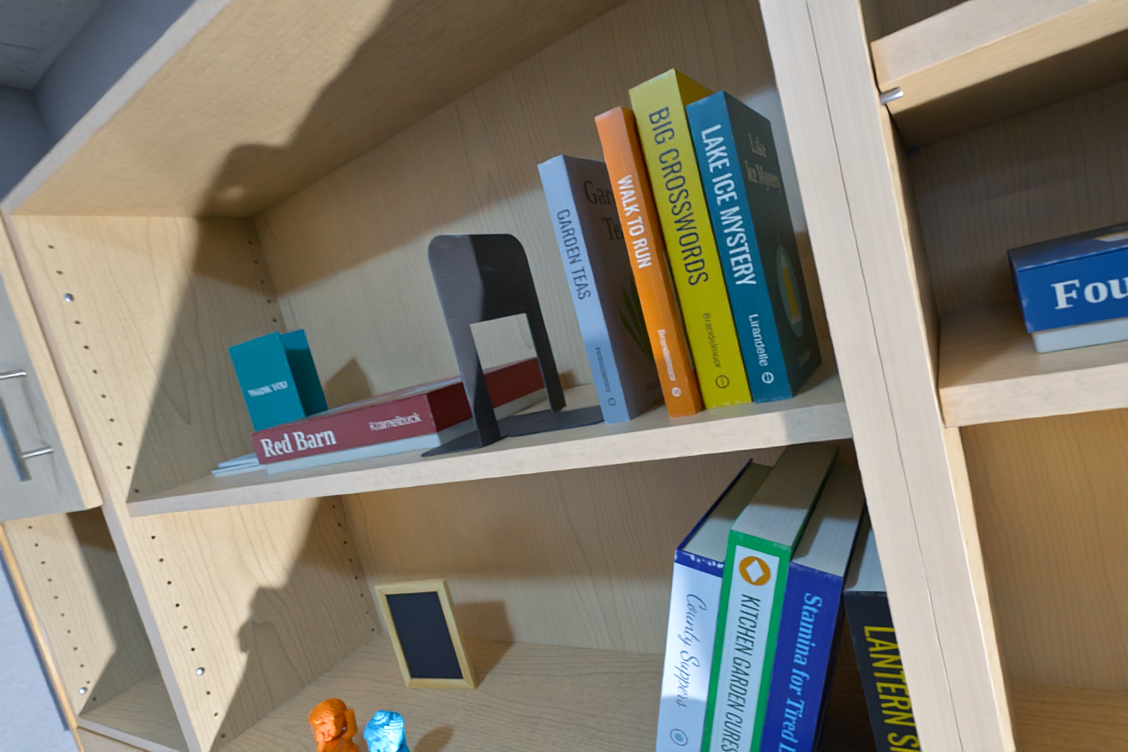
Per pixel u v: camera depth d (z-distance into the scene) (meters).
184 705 0.794
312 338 0.973
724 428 0.347
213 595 0.842
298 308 0.973
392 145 0.801
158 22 1.003
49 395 0.743
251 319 0.951
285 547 0.938
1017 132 0.482
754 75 0.566
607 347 0.413
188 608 0.814
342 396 0.968
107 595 1.099
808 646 0.390
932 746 0.317
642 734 0.633
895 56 0.268
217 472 0.799
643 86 0.361
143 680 1.118
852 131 0.272
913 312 0.276
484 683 0.808
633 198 0.367
